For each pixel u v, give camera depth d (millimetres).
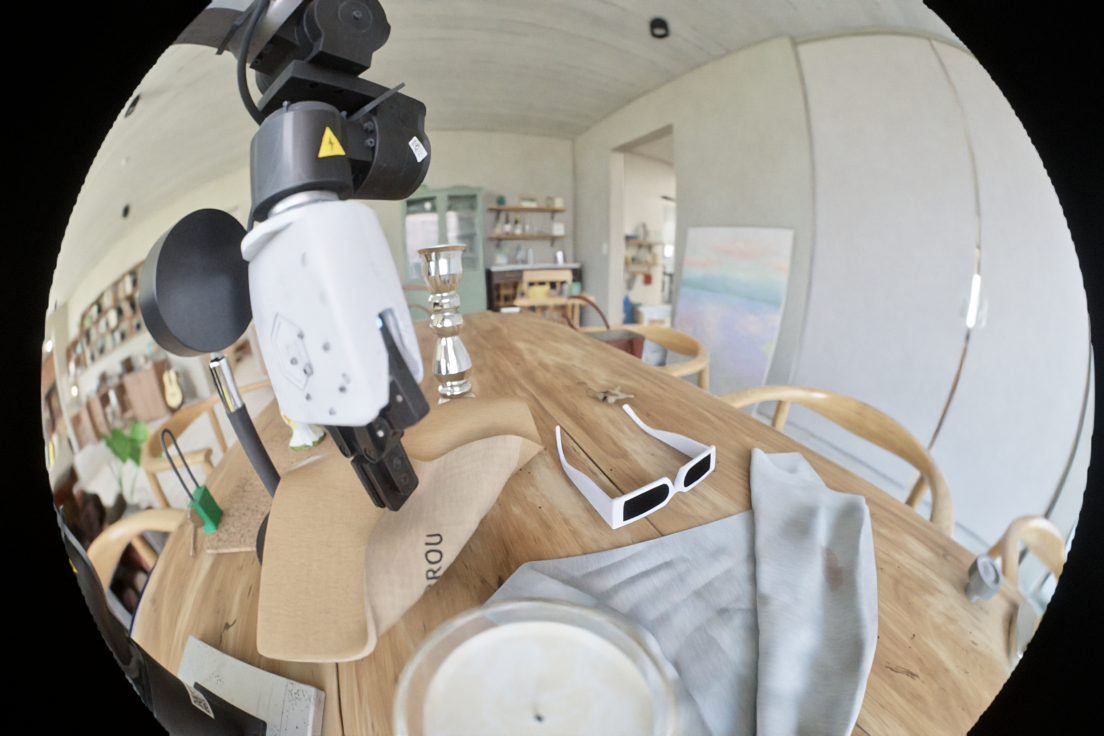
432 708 56
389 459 154
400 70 1293
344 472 175
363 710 80
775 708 73
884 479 1113
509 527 237
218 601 93
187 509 155
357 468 149
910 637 70
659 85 1816
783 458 302
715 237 1948
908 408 975
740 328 1875
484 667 76
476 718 58
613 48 1332
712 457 291
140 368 1191
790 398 634
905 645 68
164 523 154
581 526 239
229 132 855
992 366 446
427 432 234
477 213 3000
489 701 65
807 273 1408
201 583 96
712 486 275
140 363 1313
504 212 3449
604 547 218
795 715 68
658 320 4804
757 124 1283
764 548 187
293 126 63
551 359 646
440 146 2732
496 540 223
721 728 78
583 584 185
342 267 93
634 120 2282
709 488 273
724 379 2038
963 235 451
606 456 331
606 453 336
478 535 227
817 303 1447
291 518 127
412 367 150
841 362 1369
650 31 997
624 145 2602
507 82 1827
